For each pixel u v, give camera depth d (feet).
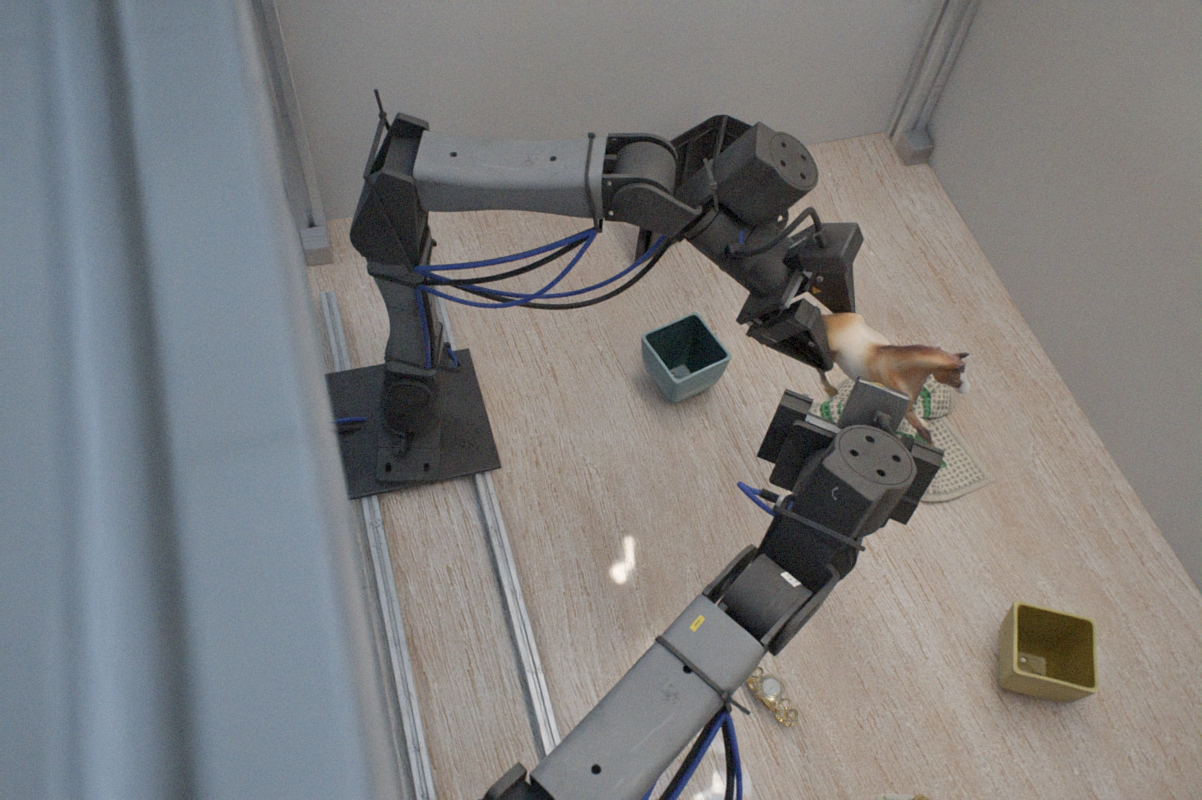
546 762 2.270
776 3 4.794
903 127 5.529
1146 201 4.229
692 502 4.448
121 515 0.398
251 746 0.328
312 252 4.904
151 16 0.498
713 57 4.946
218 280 0.421
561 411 4.646
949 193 5.477
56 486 0.371
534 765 3.837
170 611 0.379
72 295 0.432
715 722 2.491
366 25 4.311
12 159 0.446
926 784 3.902
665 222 3.155
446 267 3.368
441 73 4.597
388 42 4.402
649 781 2.281
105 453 0.411
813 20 4.936
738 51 4.959
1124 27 4.180
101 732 0.353
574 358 4.802
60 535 0.362
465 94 4.724
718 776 3.861
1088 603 4.328
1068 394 4.873
